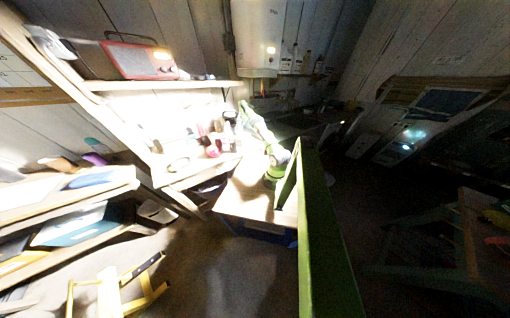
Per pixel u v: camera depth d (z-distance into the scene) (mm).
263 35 718
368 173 1887
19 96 508
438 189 1553
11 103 507
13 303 708
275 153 507
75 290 828
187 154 853
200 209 1131
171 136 983
